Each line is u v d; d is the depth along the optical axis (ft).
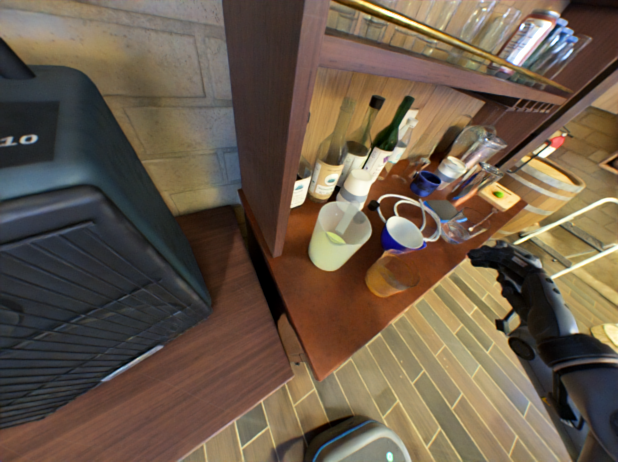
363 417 2.743
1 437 0.744
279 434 2.669
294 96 0.524
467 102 2.561
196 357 1.044
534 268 0.886
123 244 0.432
